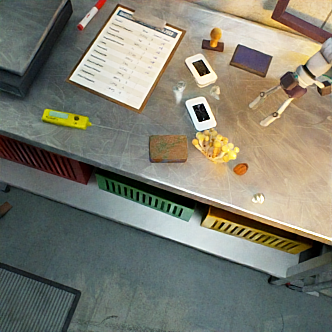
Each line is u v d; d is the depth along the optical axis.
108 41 1.084
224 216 1.556
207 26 1.140
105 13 1.131
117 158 0.950
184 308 1.643
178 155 0.930
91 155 0.948
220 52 1.105
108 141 0.966
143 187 1.580
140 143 0.971
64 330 1.573
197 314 1.638
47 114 0.964
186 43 1.109
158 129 0.991
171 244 1.748
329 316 1.675
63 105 0.998
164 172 0.944
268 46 1.127
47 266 1.670
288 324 1.649
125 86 1.029
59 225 1.744
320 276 1.534
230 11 1.102
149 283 1.673
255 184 0.950
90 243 1.723
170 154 0.929
